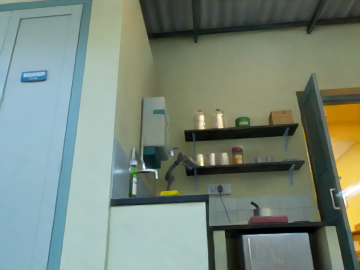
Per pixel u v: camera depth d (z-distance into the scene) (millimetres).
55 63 1838
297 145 3000
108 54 1823
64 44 1889
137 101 2284
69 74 1789
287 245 2222
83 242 1419
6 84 1809
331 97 3307
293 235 2245
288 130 2934
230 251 2683
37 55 1873
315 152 2888
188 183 2945
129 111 2010
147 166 2469
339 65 3302
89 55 1832
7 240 1458
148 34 3554
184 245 1406
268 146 3020
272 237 2251
